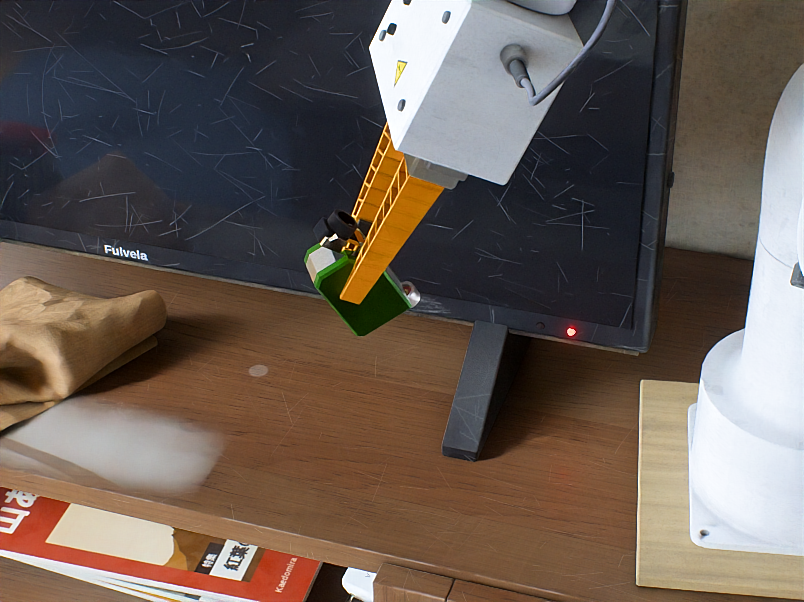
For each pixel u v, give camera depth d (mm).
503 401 995
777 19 1032
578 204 902
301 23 896
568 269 930
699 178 1119
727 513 873
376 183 778
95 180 1014
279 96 929
